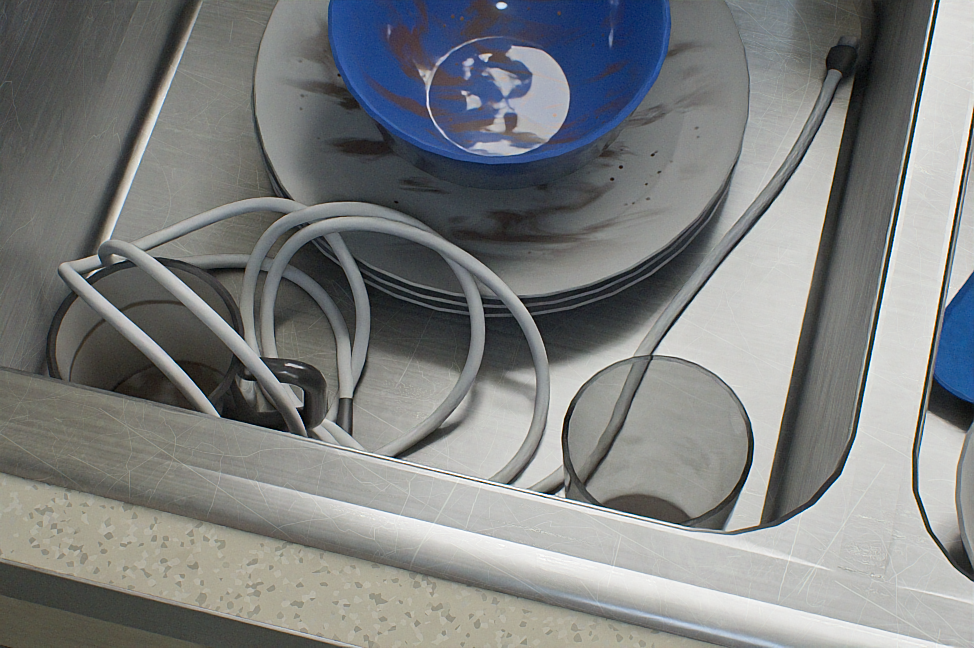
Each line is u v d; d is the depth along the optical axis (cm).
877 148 91.0
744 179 102.7
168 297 91.9
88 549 73.3
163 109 104.6
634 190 99.2
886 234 79.4
